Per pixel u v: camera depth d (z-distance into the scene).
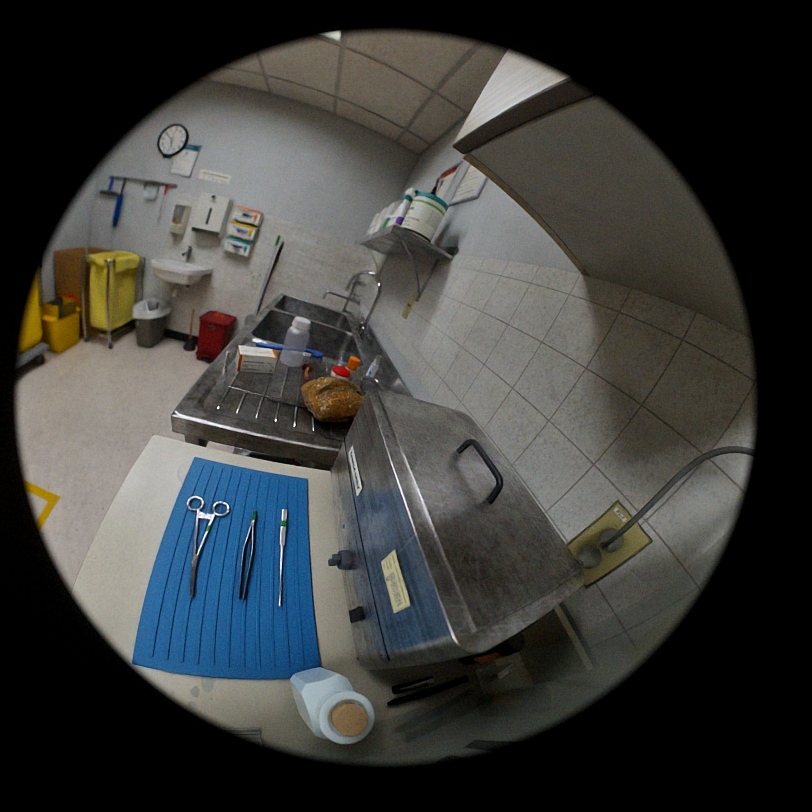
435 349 0.736
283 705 0.120
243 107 1.021
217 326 1.815
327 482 0.420
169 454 0.300
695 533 0.124
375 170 1.638
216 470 0.324
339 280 2.155
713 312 0.132
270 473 0.374
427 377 0.740
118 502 0.198
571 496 0.288
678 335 0.184
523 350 0.438
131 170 0.971
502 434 0.443
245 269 1.865
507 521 0.215
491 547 0.177
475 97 0.717
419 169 1.496
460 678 0.188
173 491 0.260
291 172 1.496
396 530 0.194
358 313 1.785
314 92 0.983
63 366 0.956
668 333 0.197
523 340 0.441
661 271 0.164
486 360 0.529
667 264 0.147
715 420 0.134
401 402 0.348
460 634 0.107
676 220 0.094
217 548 0.233
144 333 1.571
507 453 0.420
